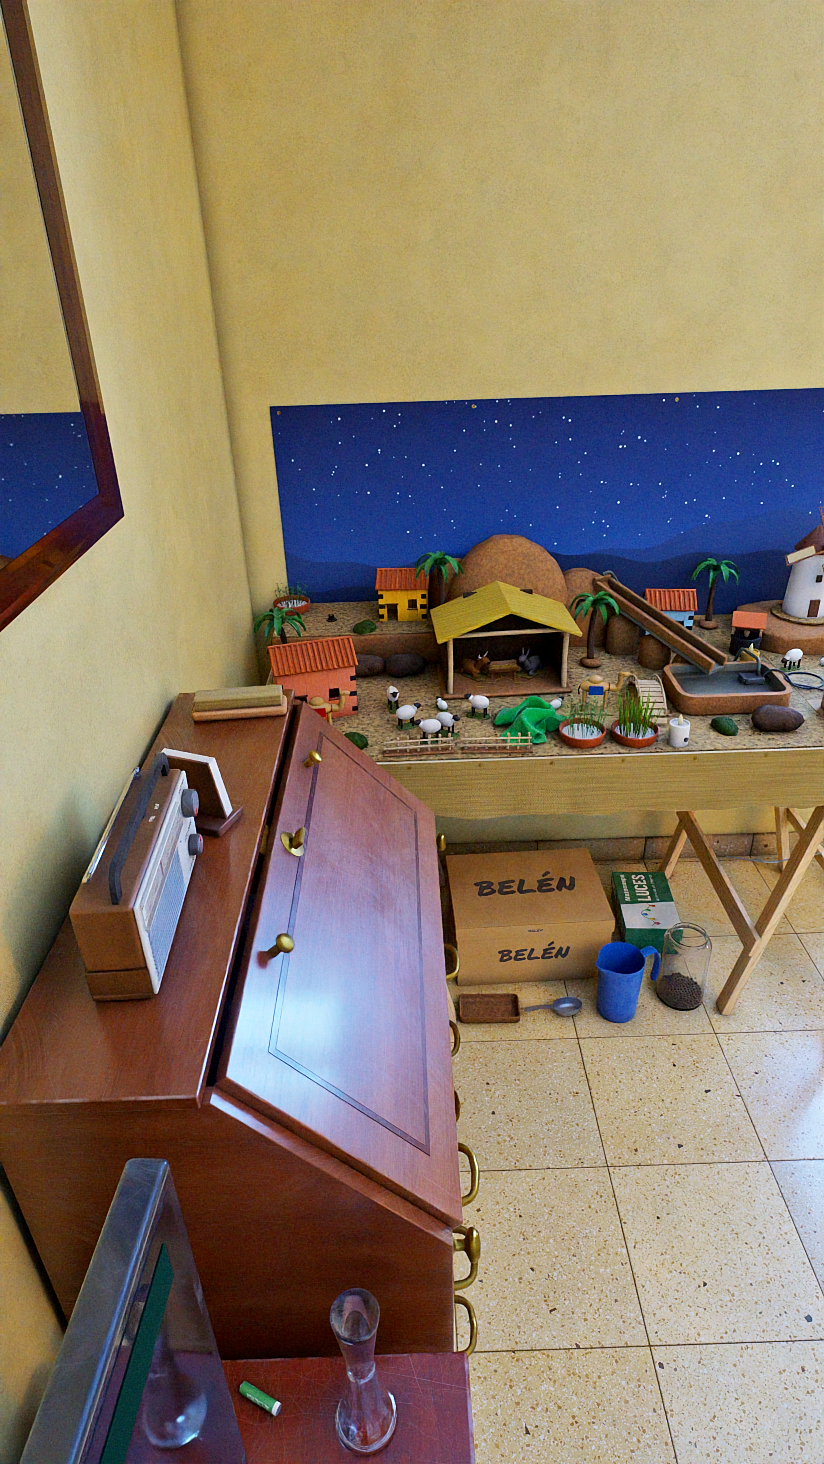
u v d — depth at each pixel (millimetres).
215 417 1881
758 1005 2125
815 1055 1989
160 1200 512
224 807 1087
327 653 1779
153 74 1479
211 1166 799
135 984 829
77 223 1100
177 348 1577
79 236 1106
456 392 1995
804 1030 2054
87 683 1081
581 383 1990
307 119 1738
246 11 1654
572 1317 1513
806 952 2280
